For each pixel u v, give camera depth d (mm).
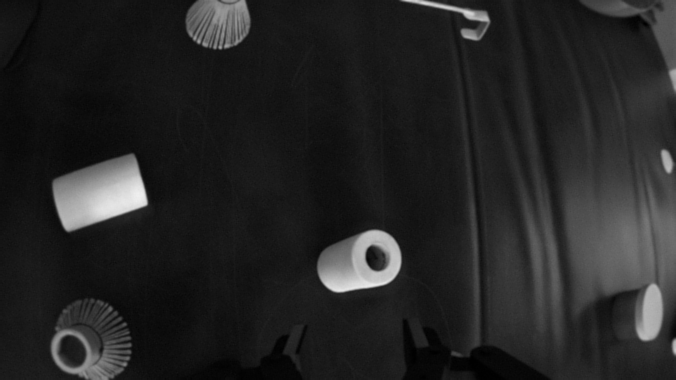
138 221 334
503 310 468
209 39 404
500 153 529
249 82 411
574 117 638
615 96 746
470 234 474
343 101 450
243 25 401
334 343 377
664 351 635
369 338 392
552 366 482
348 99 453
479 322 451
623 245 622
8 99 300
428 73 512
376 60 485
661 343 634
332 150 430
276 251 380
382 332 399
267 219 385
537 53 642
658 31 1137
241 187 381
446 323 431
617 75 787
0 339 251
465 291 451
